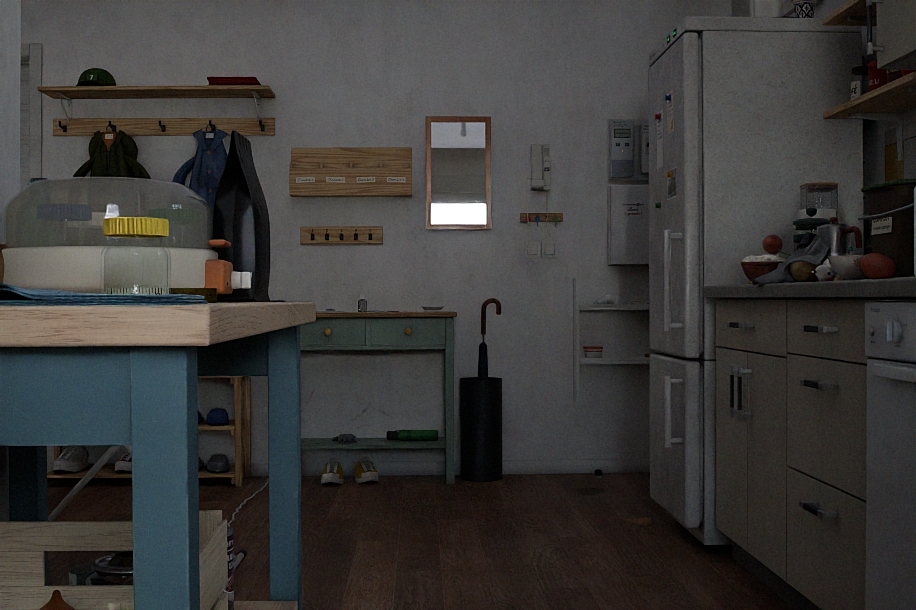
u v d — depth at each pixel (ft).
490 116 18.019
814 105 12.282
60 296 2.664
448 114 18.052
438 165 18.017
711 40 12.235
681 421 12.451
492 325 18.104
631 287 18.182
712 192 12.248
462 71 18.055
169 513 2.599
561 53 18.111
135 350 2.593
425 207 18.050
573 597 10.617
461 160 18.029
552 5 18.100
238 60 17.923
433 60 18.036
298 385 5.005
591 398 18.172
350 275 18.015
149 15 17.865
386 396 18.051
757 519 10.611
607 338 18.174
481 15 18.059
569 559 12.173
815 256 9.617
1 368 2.608
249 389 17.834
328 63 17.975
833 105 12.290
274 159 17.956
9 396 2.609
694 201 12.241
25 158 18.156
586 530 13.692
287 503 4.962
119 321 2.526
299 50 17.957
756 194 12.266
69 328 2.522
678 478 12.600
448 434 17.090
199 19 17.895
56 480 17.551
